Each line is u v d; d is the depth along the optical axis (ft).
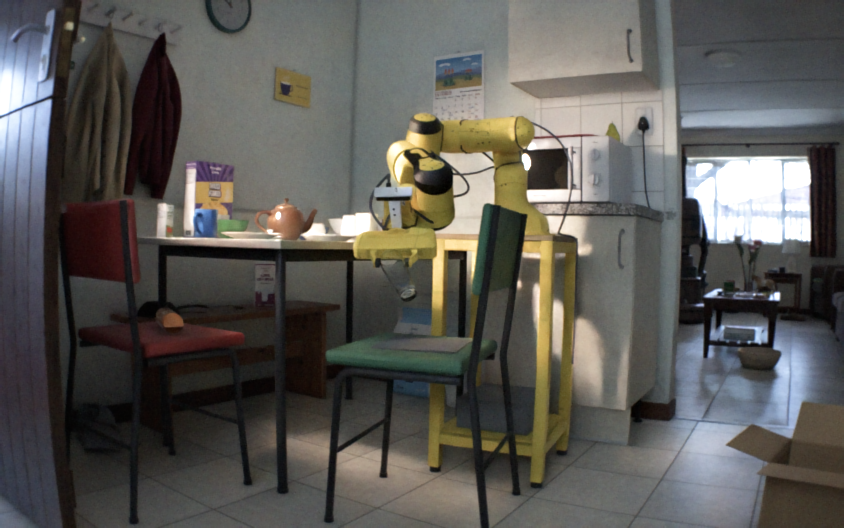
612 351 7.476
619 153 8.155
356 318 11.743
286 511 5.446
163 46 7.867
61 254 5.500
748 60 15.073
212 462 6.590
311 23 10.726
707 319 13.625
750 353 12.062
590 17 8.164
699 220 20.391
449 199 5.321
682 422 8.459
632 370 7.520
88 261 5.294
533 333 8.059
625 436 7.560
